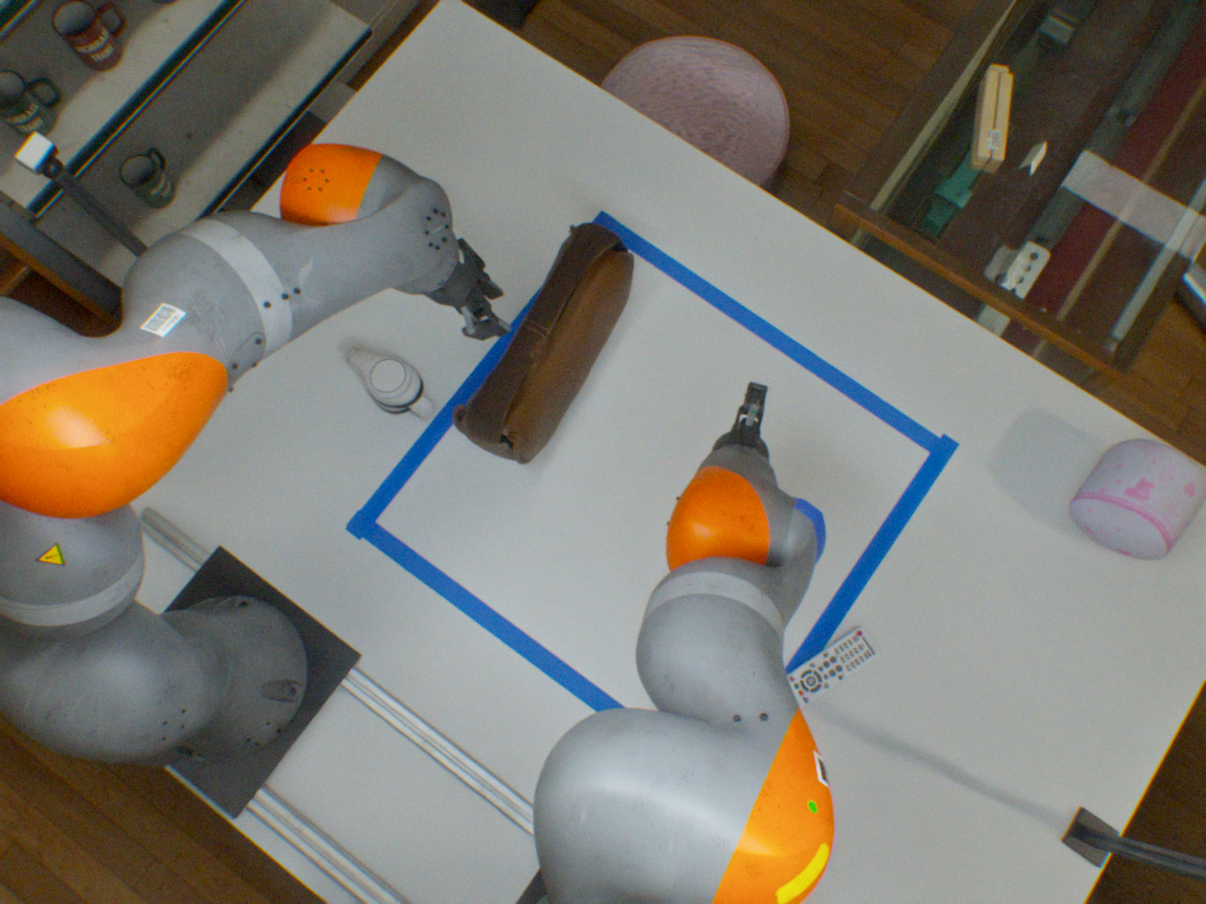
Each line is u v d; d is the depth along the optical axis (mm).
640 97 2420
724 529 957
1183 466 1326
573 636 1412
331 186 915
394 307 1549
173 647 1007
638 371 1520
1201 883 2159
